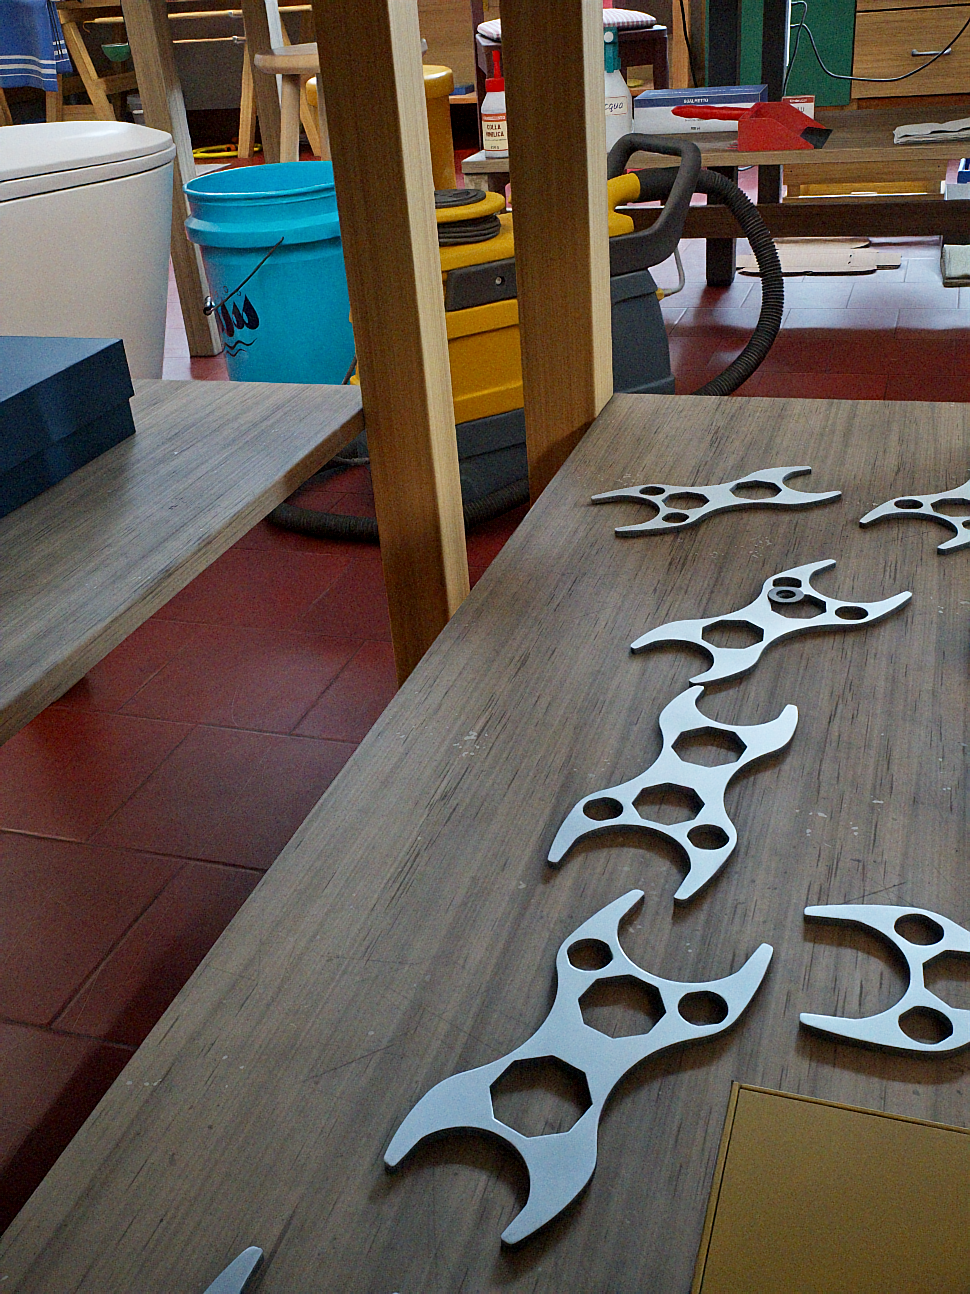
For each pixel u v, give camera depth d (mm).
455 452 1132
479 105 3344
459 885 528
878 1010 452
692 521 818
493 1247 382
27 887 1098
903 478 863
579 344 994
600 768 593
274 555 1662
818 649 674
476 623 728
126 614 784
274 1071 448
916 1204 302
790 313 2469
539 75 909
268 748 1260
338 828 568
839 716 617
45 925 1052
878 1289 285
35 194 1715
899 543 777
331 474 1902
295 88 2277
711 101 2259
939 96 4055
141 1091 445
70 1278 384
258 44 2619
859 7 3988
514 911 511
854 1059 434
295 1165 413
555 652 692
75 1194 410
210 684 1379
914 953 469
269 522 1760
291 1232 392
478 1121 417
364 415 1084
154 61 2260
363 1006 472
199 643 1464
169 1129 430
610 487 888
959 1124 408
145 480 968
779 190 3277
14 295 1716
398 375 1055
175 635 1486
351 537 1671
